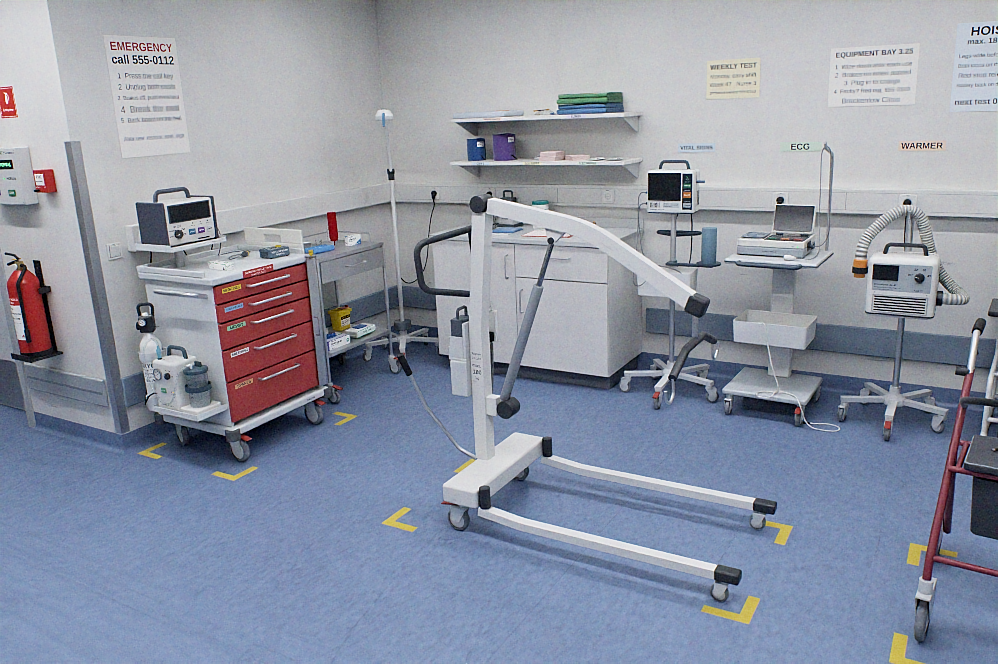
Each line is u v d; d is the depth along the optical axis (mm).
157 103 4178
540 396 4780
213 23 4431
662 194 4370
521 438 3647
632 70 4776
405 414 4591
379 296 5897
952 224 4129
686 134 4709
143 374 4247
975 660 2403
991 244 4062
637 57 4741
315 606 2829
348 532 3323
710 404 4535
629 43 4744
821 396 4577
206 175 4497
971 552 2968
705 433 4146
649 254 5013
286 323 4179
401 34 5523
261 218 4797
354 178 5568
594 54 4869
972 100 3945
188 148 4372
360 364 5539
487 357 3345
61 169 3891
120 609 2855
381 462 3975
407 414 4589
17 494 3790
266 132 4842
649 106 4778
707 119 4626
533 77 5108
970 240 4105
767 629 2597
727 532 3192
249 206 4710
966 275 4154
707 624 2637
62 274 4110
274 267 4061
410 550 3167
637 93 4795
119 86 3983
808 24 4236
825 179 4386
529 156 5263
